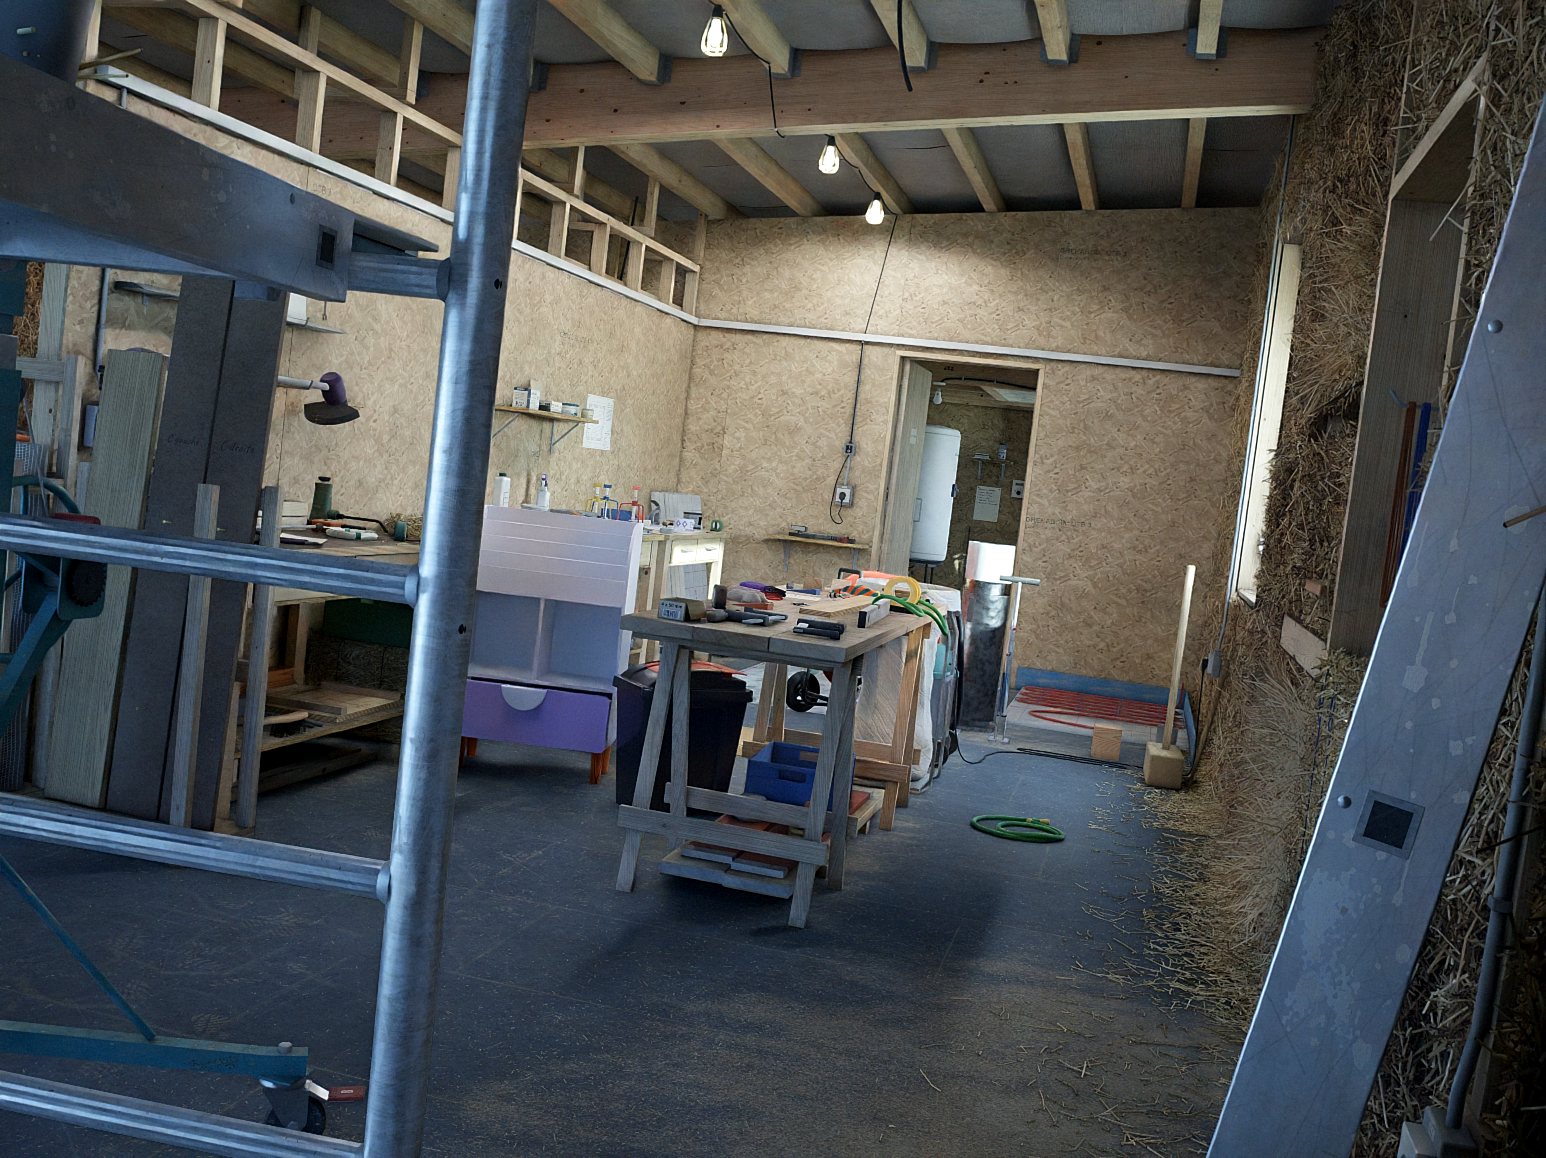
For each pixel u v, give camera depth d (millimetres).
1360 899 852
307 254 1139
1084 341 9353
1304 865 866
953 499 13120
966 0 5784
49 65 908
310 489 5695
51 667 4287
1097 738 7260
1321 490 3994
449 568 1235
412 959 1260
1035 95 6324
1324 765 3074
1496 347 816
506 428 7334
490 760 5621
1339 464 3590
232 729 4328
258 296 1221
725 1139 2672
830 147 7620
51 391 4314
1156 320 9237
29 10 884
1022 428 12941
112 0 4874
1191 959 4104
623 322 8689
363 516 6110
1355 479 3288
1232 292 9115
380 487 6213
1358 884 853
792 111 6593
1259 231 9058
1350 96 4375
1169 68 6180
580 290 8003
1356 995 854
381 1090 1270
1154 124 7612
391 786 5025
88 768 4145
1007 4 5831
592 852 4500
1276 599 4637
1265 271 7897
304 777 4967
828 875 4402
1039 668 9515
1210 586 9159
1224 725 6350
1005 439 12982
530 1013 3162
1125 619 9366
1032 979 3779
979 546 7648
